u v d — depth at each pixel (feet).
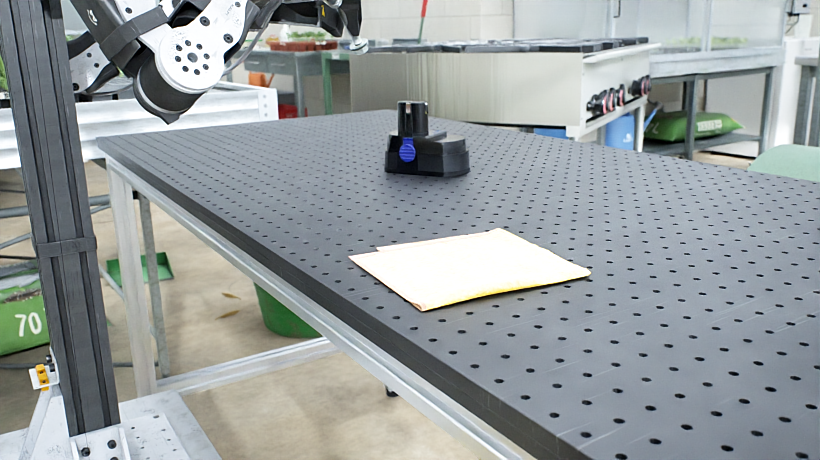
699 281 2.073
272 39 21.658
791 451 1.260
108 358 2.940
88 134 5.703
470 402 1.559
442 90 8.308
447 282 2.070
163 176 3.723
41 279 2.827
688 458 1.247
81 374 2.897
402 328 1.805
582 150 4.169
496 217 2.796
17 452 3.237
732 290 1.999
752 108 17.155
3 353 7.644
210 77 2.160
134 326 5.429
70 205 2.743
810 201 2.917
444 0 14.855
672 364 1.584
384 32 16.901
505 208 2.926
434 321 1.842
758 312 1.854
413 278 2.111
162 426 3.419
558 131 14.277
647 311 1.871
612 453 1.267
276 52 16.520
